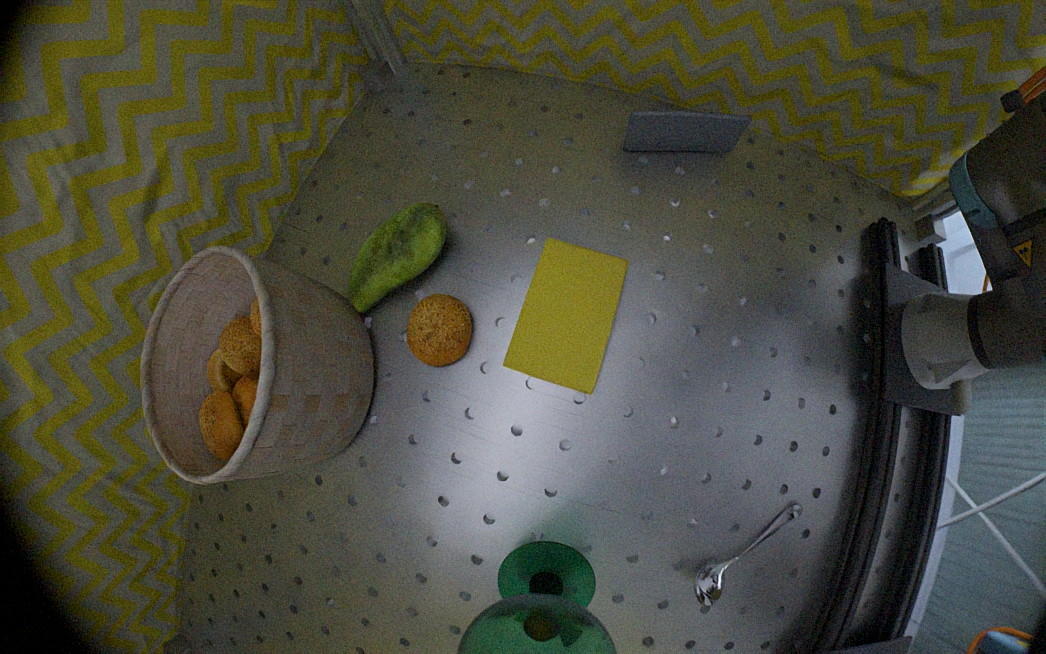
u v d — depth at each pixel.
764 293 0.340
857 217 0.376
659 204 0.373
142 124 0.152
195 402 0.210
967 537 0.579
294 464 0.206
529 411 0.301
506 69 0.448
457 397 0.304
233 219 0.289
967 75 0.188
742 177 0.389
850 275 0.348
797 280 0.345
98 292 0.140
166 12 0.130
